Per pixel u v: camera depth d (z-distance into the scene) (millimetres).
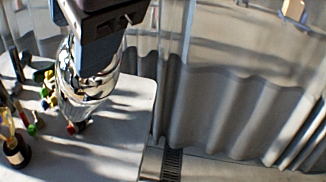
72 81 199
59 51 203
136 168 558
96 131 628
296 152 1154
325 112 916
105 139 612
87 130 626
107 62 170
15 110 629
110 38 141
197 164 1397
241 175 1352
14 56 663
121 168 552
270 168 1397
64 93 218
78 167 534
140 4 118
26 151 504
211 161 1421
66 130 583
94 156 566
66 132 609
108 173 536
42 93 580
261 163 1427
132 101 736
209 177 1331
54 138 586
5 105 577
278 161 1338
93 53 139
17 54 676
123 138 623
